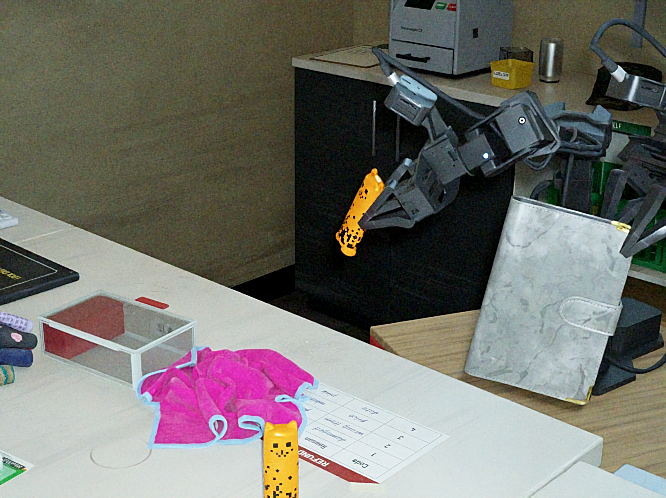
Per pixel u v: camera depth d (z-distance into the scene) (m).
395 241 3.377
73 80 3.048
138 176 3.306
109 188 3.236
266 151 3.689
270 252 3.831
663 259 2.840
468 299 3.236
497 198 3.067
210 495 1.119
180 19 3.274
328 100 3.417
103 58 3.104
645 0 3.067
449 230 3.217
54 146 3.056
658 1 3.058
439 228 3.242
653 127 2.676
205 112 3.441
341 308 3.725
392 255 3.401
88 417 1.266
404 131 3.237
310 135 3.512
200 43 3.355
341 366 1.396
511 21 3.283
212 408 1.208
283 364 1.349
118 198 3.271
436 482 1.147
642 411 1.567
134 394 1.319
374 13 3.772
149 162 3.324
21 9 2.873
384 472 1.162
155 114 3.294
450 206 3.191
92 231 3.230
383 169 3.334
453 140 1.188
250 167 3.651
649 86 1.041
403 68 1.170
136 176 3.301
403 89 1.163
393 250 3.393
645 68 2.877
